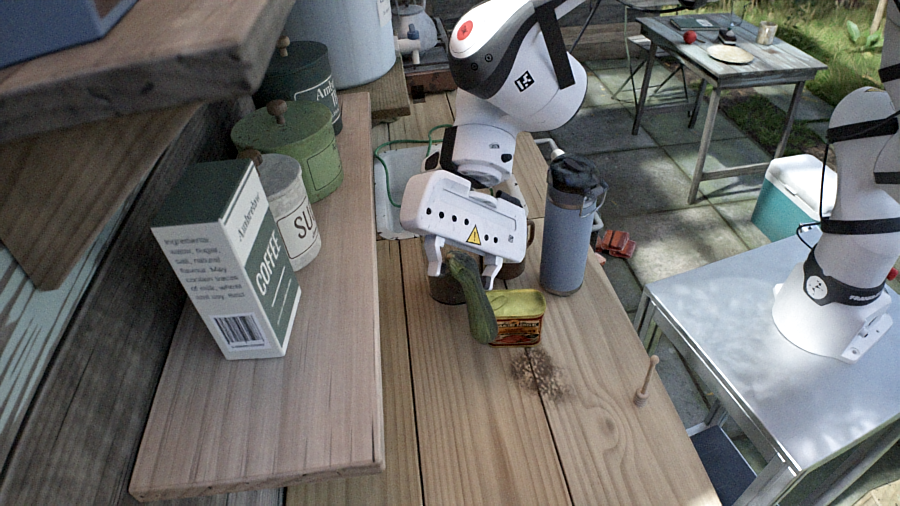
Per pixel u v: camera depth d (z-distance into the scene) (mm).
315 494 665
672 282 899
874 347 756
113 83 151
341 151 659
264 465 342
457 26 524
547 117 577
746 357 768
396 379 795
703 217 2418
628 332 833
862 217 635
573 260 835
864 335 728
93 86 151
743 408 717
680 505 619
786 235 2148
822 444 648
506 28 483
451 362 812
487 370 796
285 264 427
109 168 233
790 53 2162
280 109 534
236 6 181
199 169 362
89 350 320
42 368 274
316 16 829
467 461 687
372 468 344
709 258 2200
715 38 2319
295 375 397
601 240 2294
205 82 156
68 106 153
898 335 767
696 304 857
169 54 150
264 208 388
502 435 712
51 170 228
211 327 382
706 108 3262
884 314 794
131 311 380
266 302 380
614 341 821
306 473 339
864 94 611
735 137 2966
